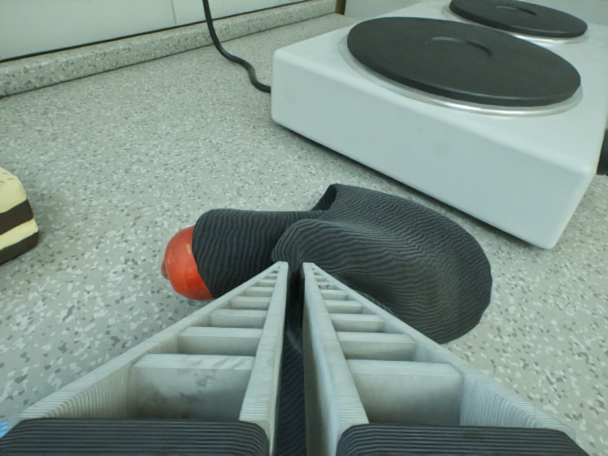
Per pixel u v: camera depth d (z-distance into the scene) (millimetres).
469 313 181
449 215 246
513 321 187
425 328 160
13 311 165
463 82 217
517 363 170
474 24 356
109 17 356
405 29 293
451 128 207
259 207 233
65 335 159
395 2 583
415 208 199
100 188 232
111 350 156
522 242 233
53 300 171
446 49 269
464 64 241
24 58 324
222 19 458
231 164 265
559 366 171
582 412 156
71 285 177
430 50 257
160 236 207
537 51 280
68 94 319
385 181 268
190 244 151
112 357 154
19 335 157
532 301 198
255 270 155
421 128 219
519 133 195
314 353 52
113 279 182
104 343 158
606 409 158
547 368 169
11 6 294
